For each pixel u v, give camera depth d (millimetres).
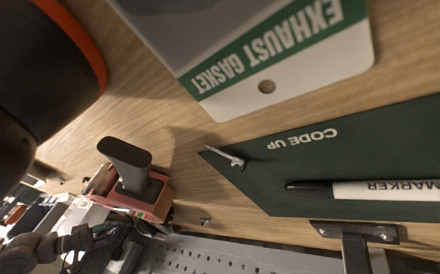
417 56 89
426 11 77
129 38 122
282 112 137
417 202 176
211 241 533
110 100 180
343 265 331
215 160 214
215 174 247
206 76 127
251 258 436
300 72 108
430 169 140
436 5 75
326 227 274
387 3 78
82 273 850
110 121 211
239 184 247
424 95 102
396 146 132
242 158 191
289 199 243
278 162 184
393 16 81
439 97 99
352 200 204
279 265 392
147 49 125
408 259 306
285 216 294
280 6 86
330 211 239
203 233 638
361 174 165
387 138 128
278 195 242
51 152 358
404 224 219
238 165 209
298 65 105
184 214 472
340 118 126
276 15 90
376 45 90
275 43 100
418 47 87
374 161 149
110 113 198
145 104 171
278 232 380
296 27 91
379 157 144
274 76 114
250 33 99
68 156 350
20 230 1334
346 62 98
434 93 99
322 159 163
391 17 81
